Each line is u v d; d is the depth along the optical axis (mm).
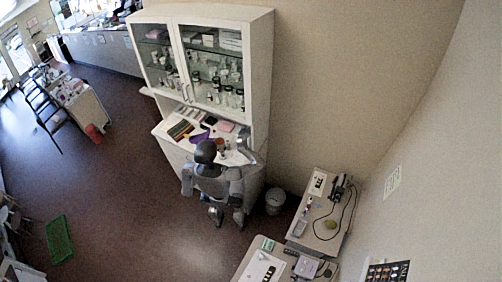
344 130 1268
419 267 419
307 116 1337
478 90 383
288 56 1090
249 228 2022
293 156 1706
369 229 981
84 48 4036
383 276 544
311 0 808
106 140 2788
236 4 971
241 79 1352
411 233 563
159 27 1304
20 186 2098
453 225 360
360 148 1303
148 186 2314
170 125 1718
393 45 765
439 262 344
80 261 1600
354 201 1424
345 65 967
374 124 1121
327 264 1126
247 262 1157
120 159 2562
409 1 587
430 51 676
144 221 2025
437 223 439
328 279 1061
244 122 1236
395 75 858
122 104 3340
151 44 1311
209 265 1764
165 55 1409
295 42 1009
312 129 1397
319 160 1589
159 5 1114
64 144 2733
